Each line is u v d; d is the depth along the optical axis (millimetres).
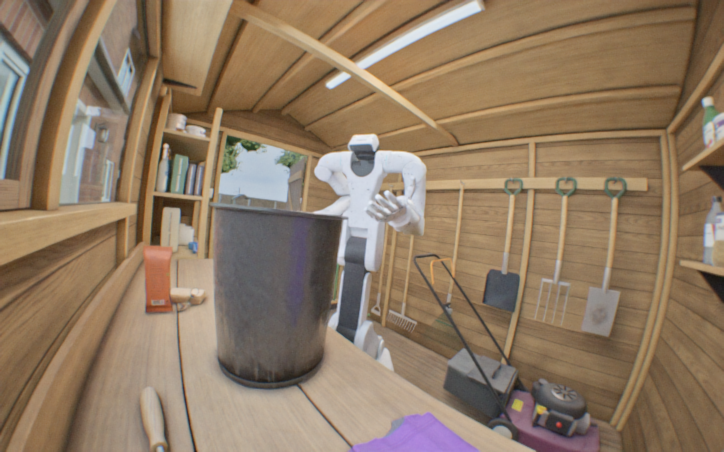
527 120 1330
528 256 1434
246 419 274
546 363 1229
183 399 278
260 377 345
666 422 391
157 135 997
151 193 1007
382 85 1175
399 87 1486
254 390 339
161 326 461
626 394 786
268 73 1422
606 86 835
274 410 304
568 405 768
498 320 1537
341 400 347
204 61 764
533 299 1373
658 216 835
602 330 959
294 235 346
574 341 1126
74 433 140
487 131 1595
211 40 644
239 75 1345
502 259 1572
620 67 706
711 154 303
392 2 866
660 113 734
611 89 830
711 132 330
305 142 2577
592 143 1141
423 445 243
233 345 346
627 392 785
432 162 2106
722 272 241
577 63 831
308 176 2604
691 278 539
